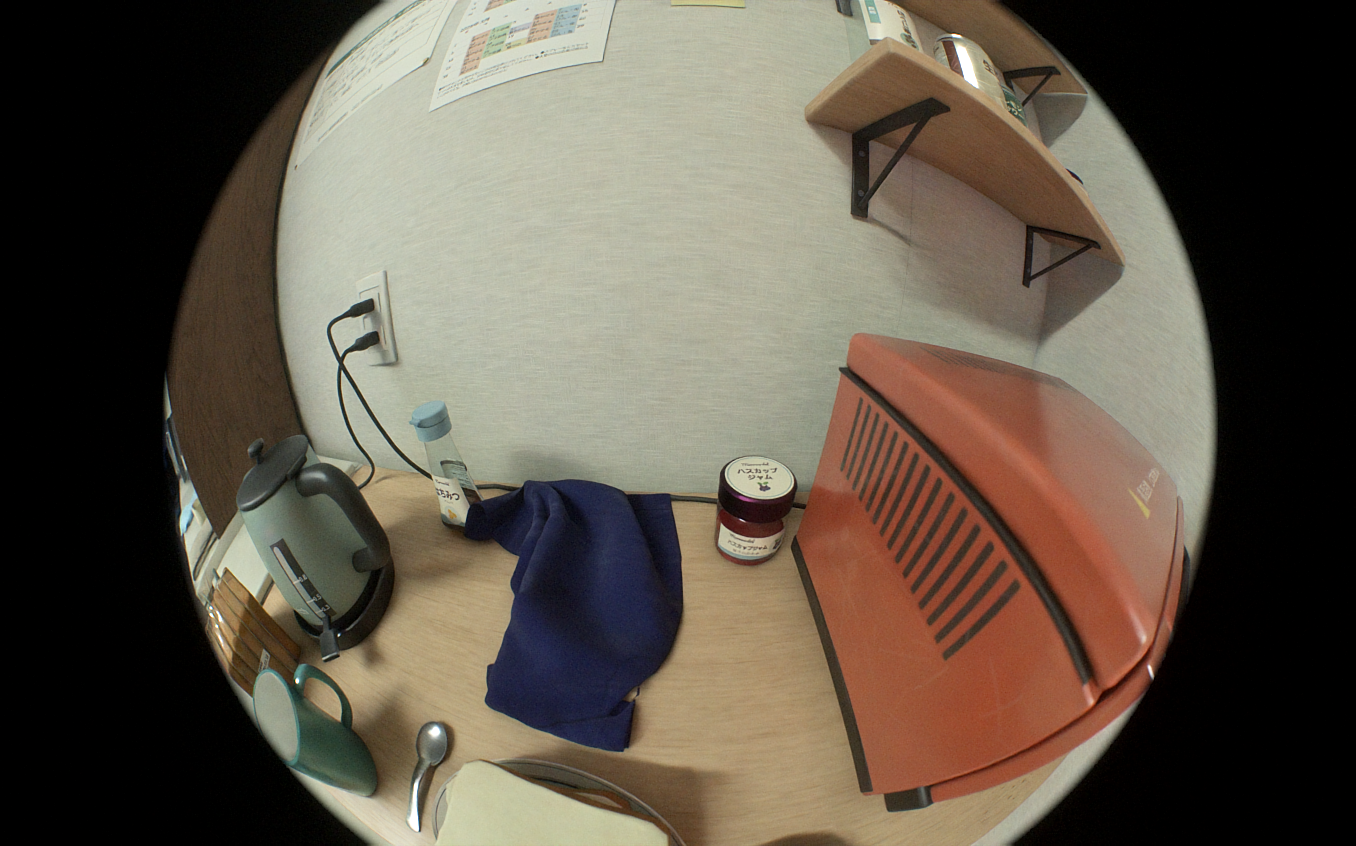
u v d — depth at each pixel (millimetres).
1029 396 126
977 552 89
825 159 229
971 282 277
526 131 204
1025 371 188
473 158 210
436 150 193
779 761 136
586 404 350
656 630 218
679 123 215
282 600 117
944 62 81
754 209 259
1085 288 179
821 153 226
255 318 159
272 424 244
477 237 255
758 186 247
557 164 228
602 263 281
